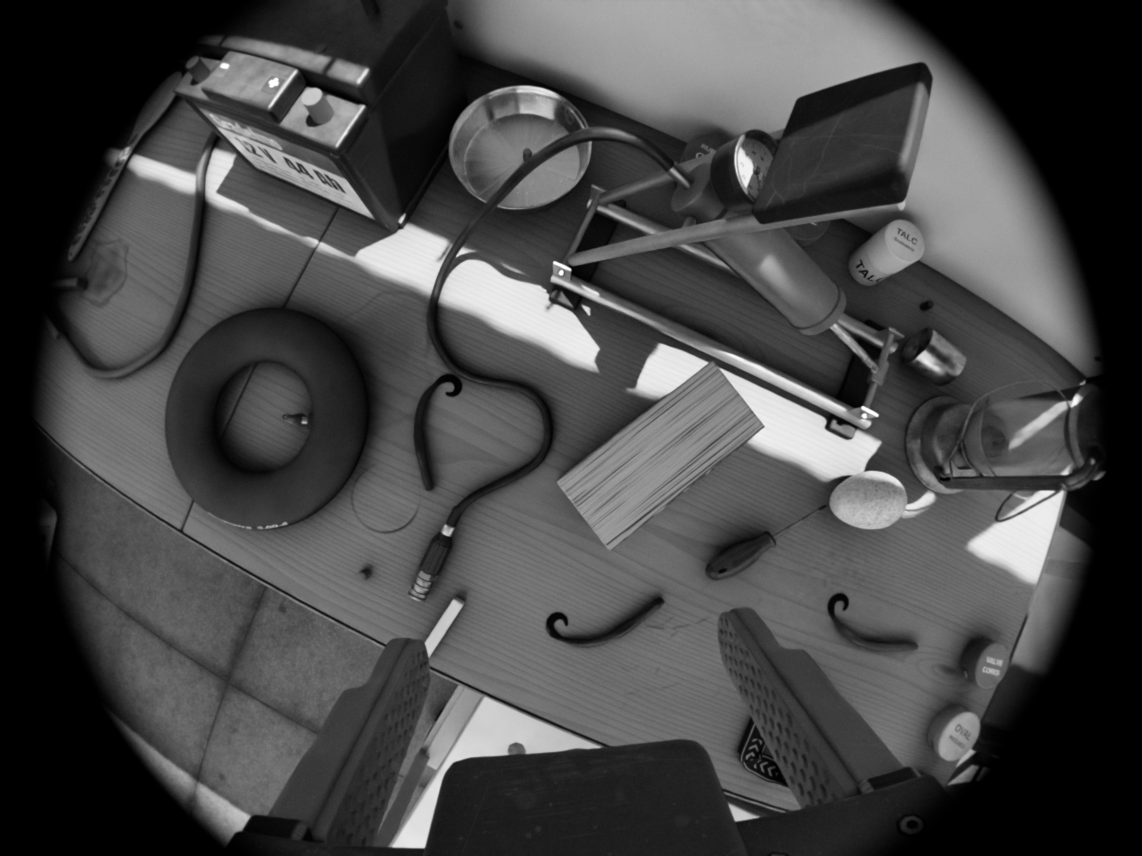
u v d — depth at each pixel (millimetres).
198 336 490
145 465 477
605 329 499
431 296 488
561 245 506
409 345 494
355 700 111
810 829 57
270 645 1322
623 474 343
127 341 488
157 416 482
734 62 389
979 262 462
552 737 512
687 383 349
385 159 417
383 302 497
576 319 500
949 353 459
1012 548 490
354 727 102
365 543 477
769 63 374
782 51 357
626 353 498
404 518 480
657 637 475
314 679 1317
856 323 484
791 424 496
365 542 477
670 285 505
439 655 470
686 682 472
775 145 287
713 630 477
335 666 1322
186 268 485
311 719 1307
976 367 506
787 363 501
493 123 503
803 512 489
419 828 500
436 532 479
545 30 441
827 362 502
